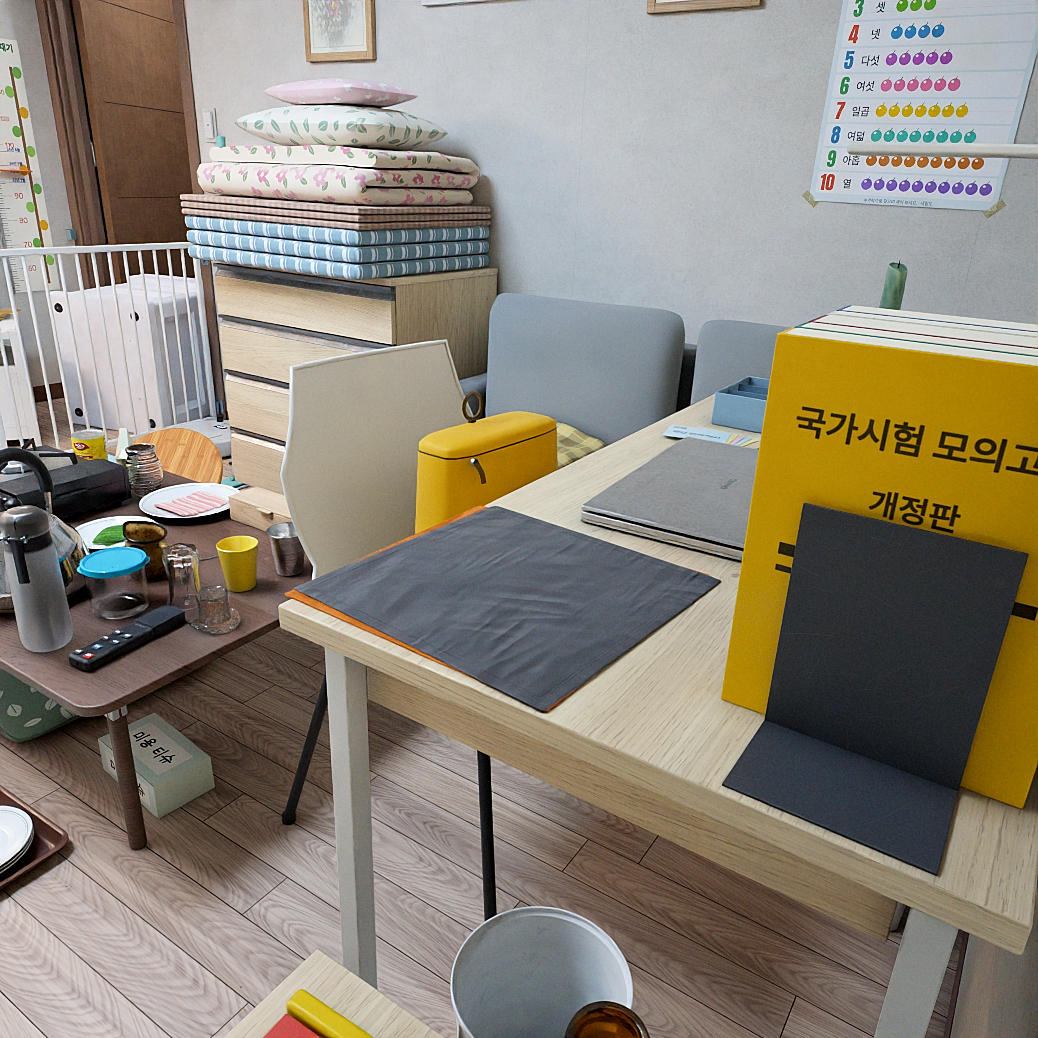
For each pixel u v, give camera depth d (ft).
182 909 4.207
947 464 1.506
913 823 1.562
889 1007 1.649
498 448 3.803
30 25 11.483
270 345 8.447
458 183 7.993
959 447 1.487
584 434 7.201
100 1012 3.688
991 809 1.617
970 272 6.354
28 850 4.515
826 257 6.881
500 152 8.245
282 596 5.045
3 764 5.156
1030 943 2.080
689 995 3.875
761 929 4.235
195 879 4.385
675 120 7.222
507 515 2.900
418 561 2.526
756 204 7.060
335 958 3.980
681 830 1.965
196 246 8.125
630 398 6.991
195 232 8.056
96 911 4.177
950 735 1.627
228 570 4.994
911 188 6.391
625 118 7.457
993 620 1.520
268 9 9.305
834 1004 3.866
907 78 6.203
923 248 6.478
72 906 4.200
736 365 6.424
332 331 7.908
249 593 5.064
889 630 1.631
